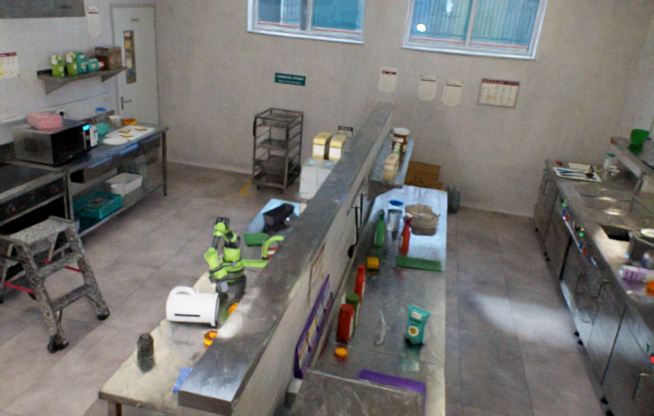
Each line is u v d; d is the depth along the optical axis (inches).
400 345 108.13
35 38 203.51
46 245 163.07
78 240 158.55
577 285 173.31
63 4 158.28
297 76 277.65
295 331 77.43
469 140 269.03
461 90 262.06
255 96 286.49
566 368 162.24
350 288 127.02
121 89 260.68
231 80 286.57
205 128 299.19
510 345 170.12
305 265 75.55
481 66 256.56
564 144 259.96
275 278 71.28
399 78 266.68
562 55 247.72
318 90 277.75
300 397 68.37
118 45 253.41
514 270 217.68
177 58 289.36
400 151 173.30
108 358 149.62
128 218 234.07
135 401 89.55
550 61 249.55
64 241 193.98
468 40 260.53
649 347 123.08
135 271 193.28
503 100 259.15
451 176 277.02
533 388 152.49
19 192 165.78
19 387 138.03
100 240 213.27
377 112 175.94
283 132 289.63
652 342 119.87
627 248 152.39
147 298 177.91
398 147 161.39
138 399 89.37
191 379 52.37
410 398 69.89
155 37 283.52
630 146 194.82
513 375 156.79
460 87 261.56
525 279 211.40
